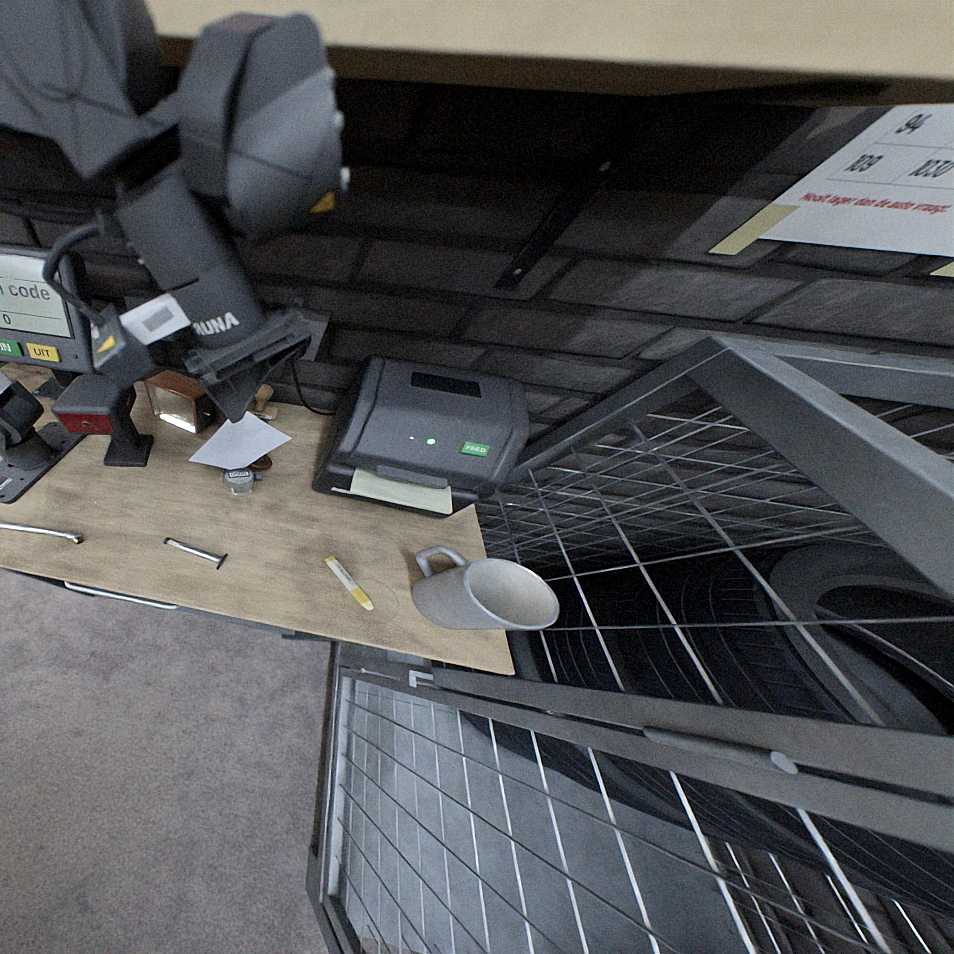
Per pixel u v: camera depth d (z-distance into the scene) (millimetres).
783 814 425
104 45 115
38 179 362
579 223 308
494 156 282
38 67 117
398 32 140
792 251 297
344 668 1013
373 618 346
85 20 108
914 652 590
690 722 280
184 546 378
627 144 257
